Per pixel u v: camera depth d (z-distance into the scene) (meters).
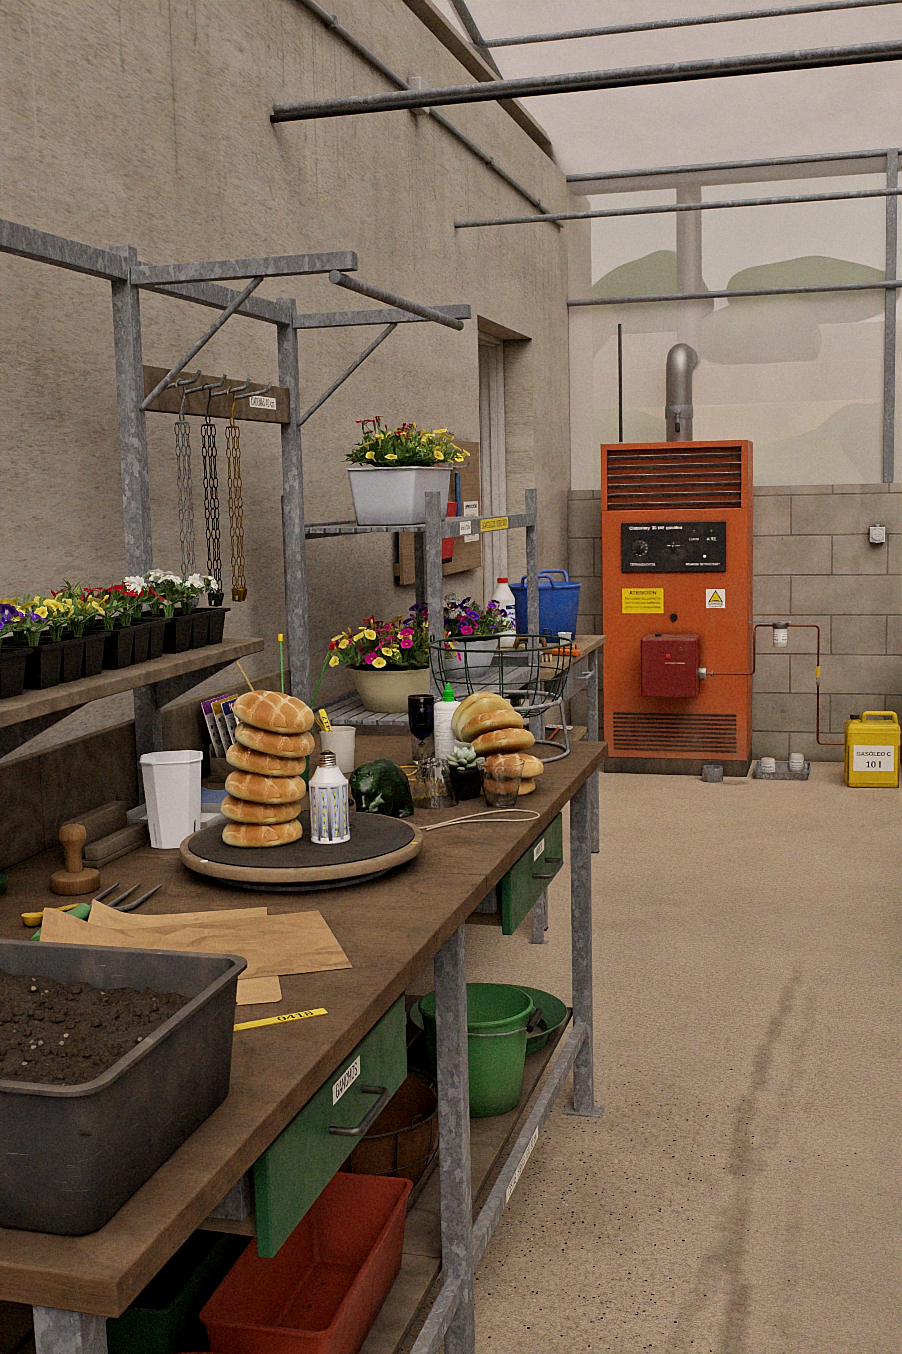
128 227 2.825
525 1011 2.652
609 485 6.789
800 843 5.533
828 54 3.158
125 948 1.362
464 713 2.689
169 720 2.678
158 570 2.356
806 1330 2.356
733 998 3.891
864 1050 3.511
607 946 4.359
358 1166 2.270
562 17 5.627
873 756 6.461
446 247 5.052
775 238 6.935
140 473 2.477
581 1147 3.036
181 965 1.338
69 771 2.334
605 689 6.928
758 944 4.340
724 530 6.654
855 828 5.747
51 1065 1.207
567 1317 2.413
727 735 6.794
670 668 6.585
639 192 7.083
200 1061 1.243
